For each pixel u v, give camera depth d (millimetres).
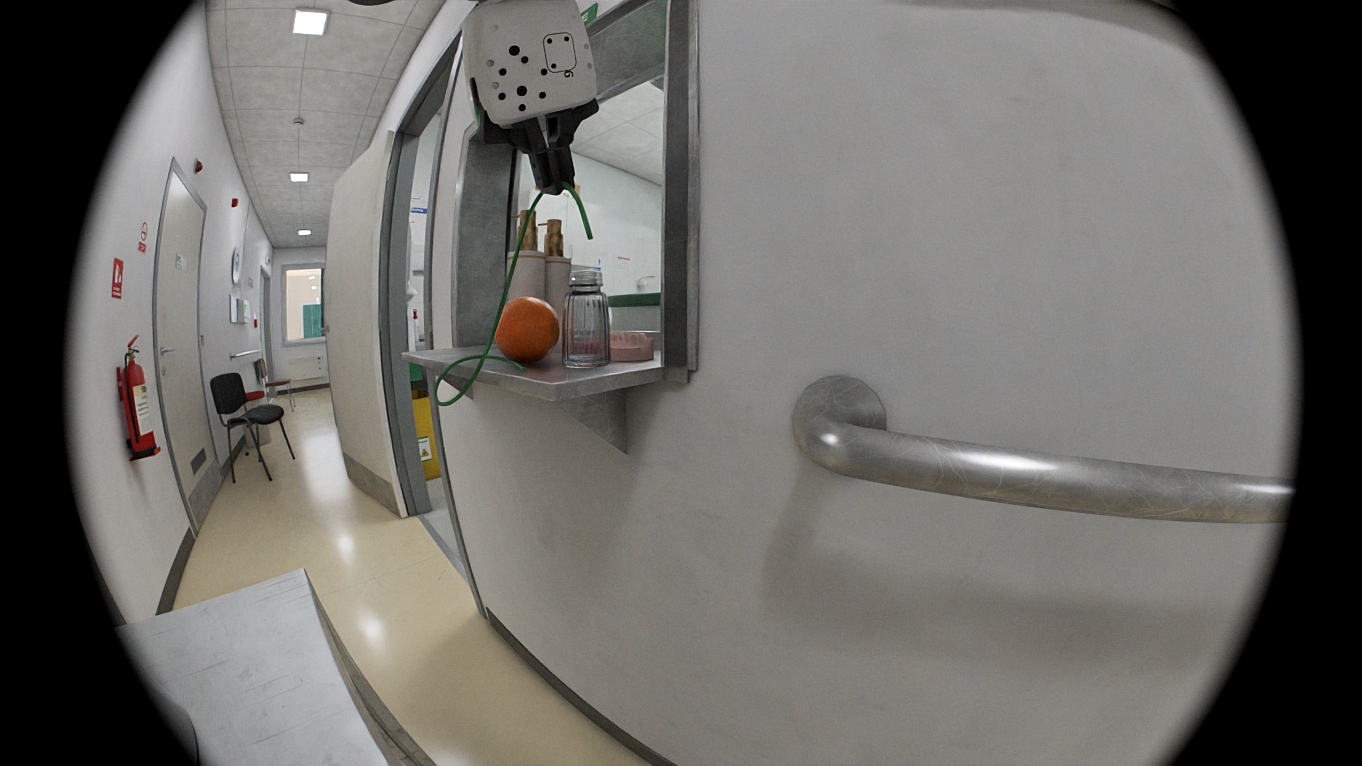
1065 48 101
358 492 1714
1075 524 166
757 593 353
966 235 205
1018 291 188
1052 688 153
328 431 2737
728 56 285
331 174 2371
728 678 395
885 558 269
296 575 211
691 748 476
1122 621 118
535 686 778
